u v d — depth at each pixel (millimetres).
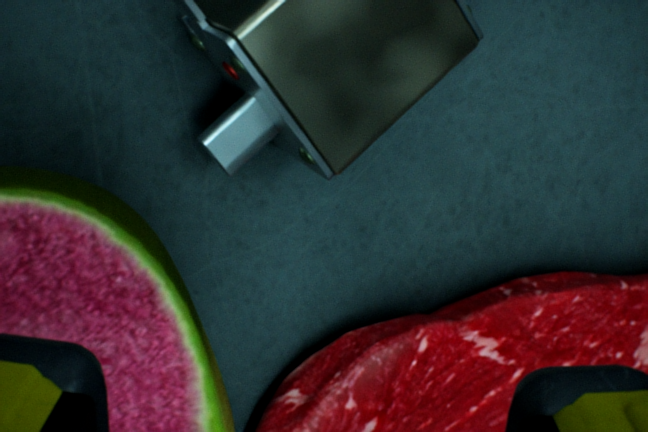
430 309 313
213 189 265
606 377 90
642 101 326
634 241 346
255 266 279
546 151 314
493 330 305
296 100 234
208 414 213
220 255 273
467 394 309
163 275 201
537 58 300
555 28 299
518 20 292
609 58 313
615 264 346
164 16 243
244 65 225
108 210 197
